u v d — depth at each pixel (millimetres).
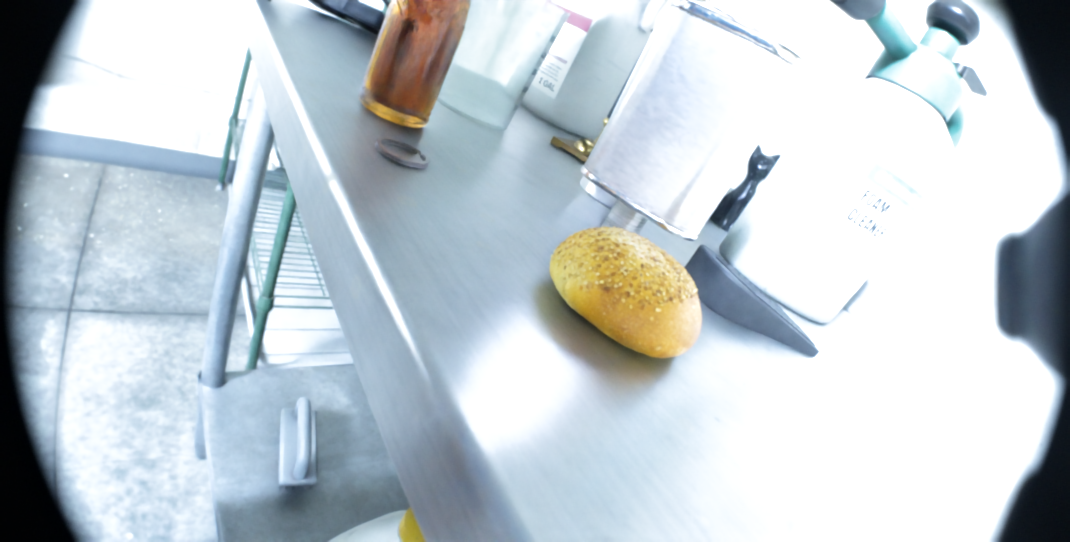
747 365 247
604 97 676
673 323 188
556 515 109
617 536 112
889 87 347
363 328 165
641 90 282
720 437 173
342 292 182
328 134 244
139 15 1303
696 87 265
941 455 476
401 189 228
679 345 193
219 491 657
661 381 188
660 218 286
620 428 150
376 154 252
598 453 135
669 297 189
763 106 254
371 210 195
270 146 625
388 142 273
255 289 1381
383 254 171
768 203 405
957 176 485
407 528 469
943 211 495
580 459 129
